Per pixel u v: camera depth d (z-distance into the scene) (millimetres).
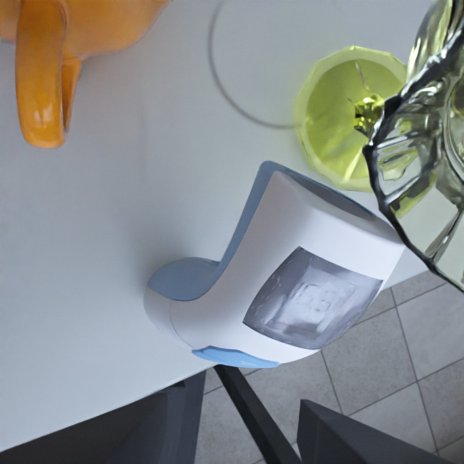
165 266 201
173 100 228
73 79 186
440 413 1379
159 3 170
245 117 238
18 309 222
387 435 72
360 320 1268
